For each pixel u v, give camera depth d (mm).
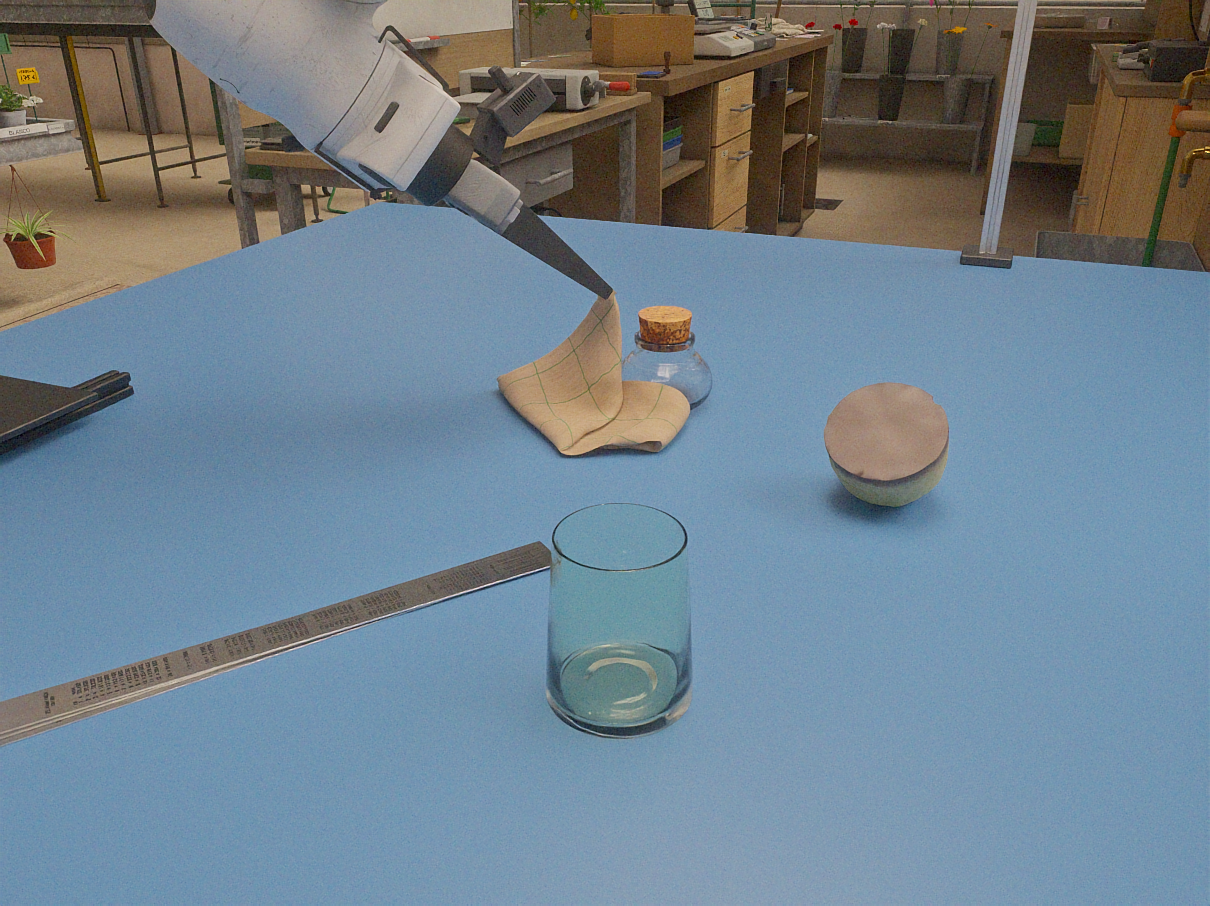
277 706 494
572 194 2917
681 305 1087
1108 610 565
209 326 1029
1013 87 1157
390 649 535
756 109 4099
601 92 2488
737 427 795
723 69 3122
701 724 481
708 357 940
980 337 988
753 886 395
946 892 392
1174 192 2607
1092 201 2877
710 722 482
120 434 788
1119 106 2577
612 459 743
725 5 6221
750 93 3468
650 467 731
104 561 617
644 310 813
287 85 607
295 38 594
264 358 942
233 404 842
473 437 780
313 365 925
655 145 2766
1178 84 2531
